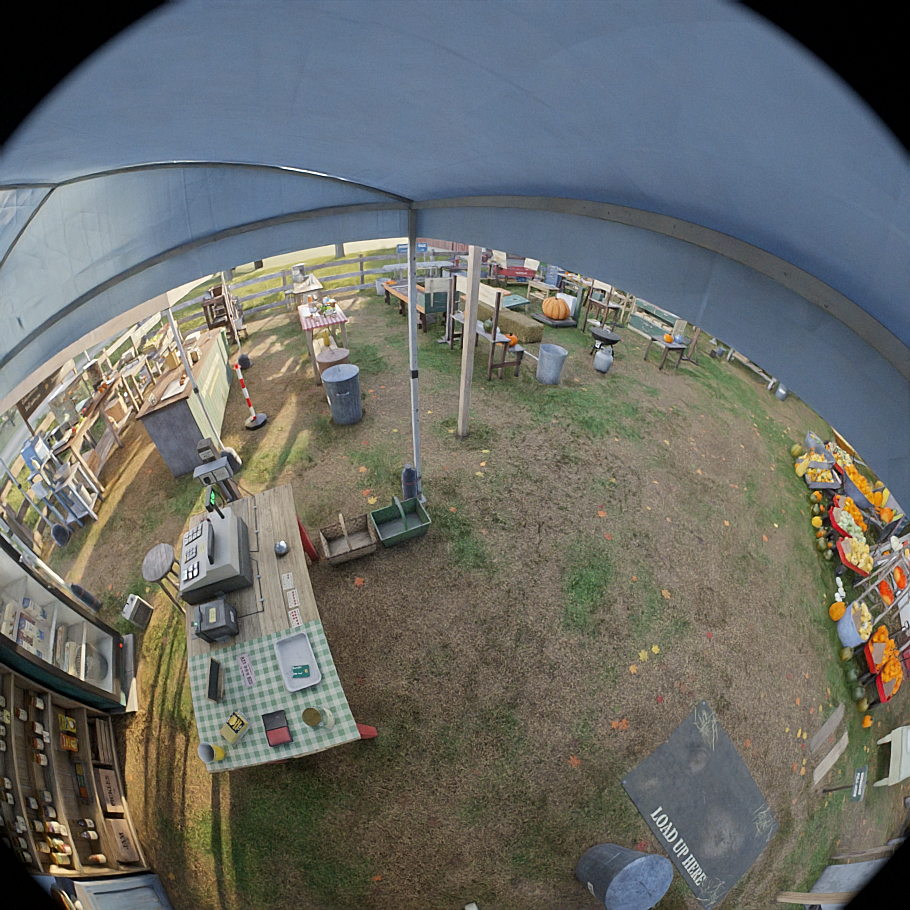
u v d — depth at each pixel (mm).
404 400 3943
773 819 701
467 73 173
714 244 319
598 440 3576
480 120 311
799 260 210
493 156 467
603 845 997
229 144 451
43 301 475
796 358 307
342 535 2531
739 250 284
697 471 3331
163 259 808
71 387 2108
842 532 2316
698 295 438
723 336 428
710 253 369
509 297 7120
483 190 778
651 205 393
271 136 436
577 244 641
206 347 3309
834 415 269
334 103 279
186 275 959
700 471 3340
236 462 2956
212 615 1151
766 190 142
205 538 1364
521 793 1333
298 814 1131
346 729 1018
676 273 457
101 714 1051
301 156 650
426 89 229
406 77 197
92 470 2592
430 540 2562
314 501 2780
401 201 1174
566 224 635
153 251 773
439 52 132
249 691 1058
